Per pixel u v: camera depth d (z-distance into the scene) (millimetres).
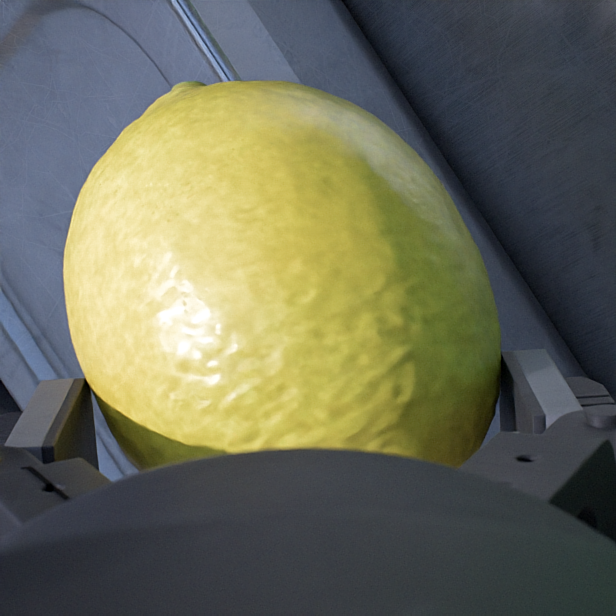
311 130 226
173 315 215
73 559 62
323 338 211
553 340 385
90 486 171
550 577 60
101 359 226
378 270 215
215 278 214
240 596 57
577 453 172
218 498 105
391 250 217
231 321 212
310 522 64
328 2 381
